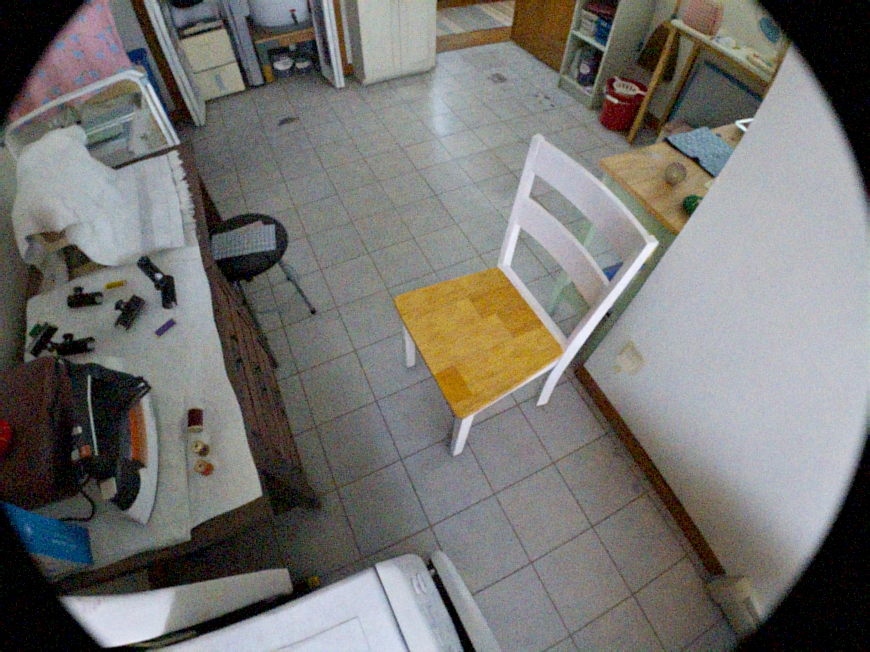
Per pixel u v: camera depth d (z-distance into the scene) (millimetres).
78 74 1187
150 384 815
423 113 2731
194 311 921
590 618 1168
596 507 1360
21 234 811
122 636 340
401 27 2656
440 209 2192
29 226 812
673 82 2376
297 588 1203
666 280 1044
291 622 426
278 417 1224
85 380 662
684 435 1171
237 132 2645
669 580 1215
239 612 975
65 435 706
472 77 3030
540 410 1561
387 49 2751
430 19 2688
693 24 1814
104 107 1884
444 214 2170
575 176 921
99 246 984
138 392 717
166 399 795
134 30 2192
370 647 414
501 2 4038
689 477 1205
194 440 755
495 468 1442
